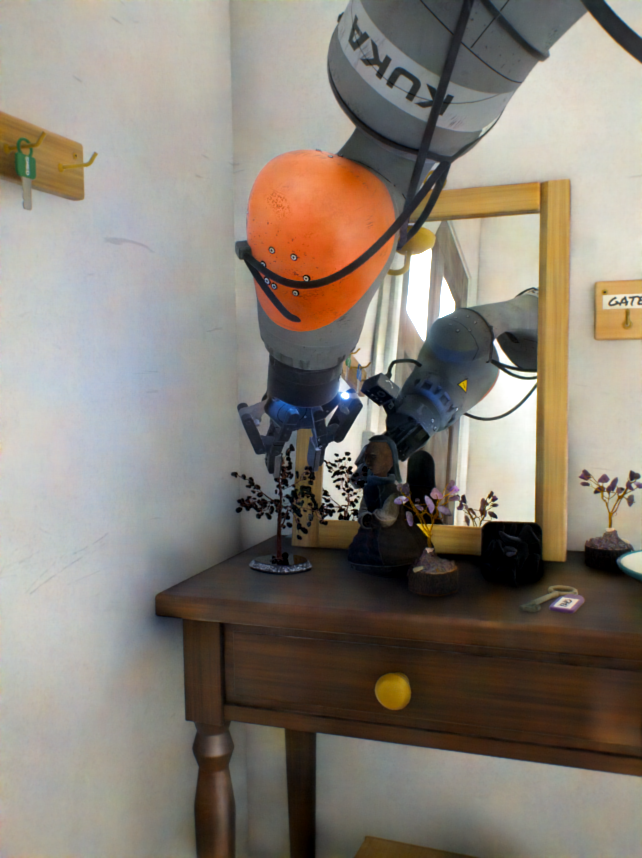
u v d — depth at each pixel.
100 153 0.894
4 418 0.757
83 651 0.871
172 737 1.046
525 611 0.797
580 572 0.943
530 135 1.061
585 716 0.758
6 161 0.734
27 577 0.788
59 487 0.832
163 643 1.024
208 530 1.135
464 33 0.543
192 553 1.092
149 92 0.986
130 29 0.947
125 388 0.942
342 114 1.140
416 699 0.810
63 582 0.839
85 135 0.869
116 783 0.930
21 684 0.781
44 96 0.806
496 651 0.784
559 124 1.049
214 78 1.143
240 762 1.236
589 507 1.068
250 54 1.178
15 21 0.767
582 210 1.047
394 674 0.789
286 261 0.708
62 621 0.838
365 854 1.089
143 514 0.979
